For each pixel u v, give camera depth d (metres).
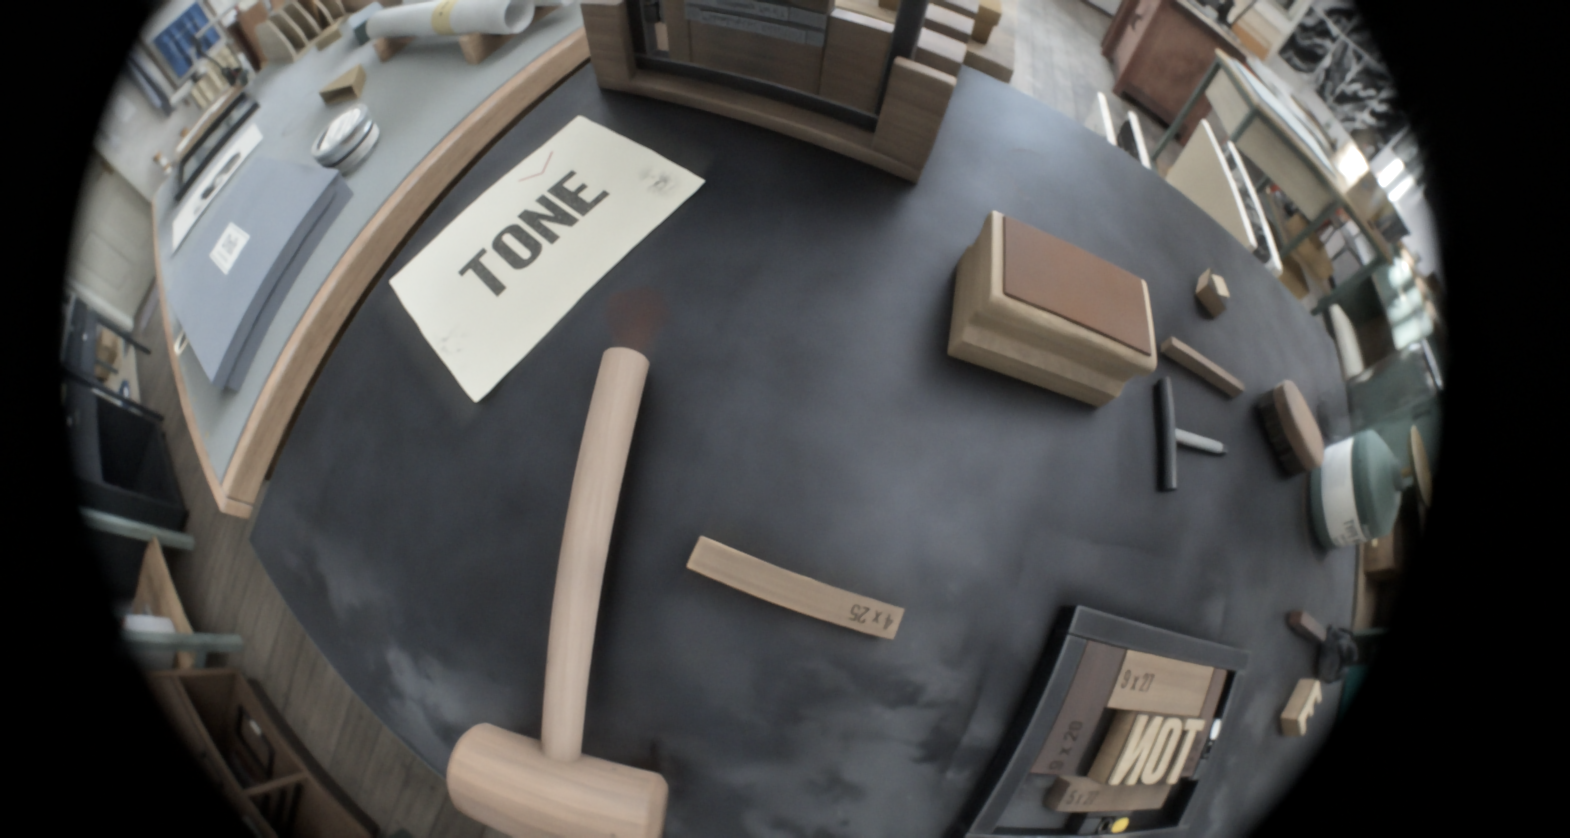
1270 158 0.856
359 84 0.422
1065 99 1.958
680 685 0.189
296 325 0.270
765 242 0.299
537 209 0.310
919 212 0.315
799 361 0.264
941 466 0.240
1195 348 0.276
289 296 0.281
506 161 0.335
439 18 0.385
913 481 0.236
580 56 0.455
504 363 0.258
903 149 0.305
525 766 0.128
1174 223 0.340
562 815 0.111
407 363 0.257
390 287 0.283
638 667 0.192
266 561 0.183
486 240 0.298
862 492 0.234
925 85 0.252
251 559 0.852
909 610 0.207
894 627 0.190
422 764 0.688
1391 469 0.116
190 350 0.251
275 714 0.595
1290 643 0.150
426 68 0.432
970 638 0.199
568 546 0.188
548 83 0.435
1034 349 0.239
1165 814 0.112
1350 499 0.152
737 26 0.286
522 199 0.314
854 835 0.147
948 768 0.164
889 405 0.254
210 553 0.807
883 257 0.296
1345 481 0.163
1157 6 1.422
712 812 0.155
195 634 0.501
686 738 0.176
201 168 0.415
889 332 0.273
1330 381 0.265
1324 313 1.455
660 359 0.263
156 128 0.992
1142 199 0.349
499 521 0.220
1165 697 0.151
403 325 0.269
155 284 1.404
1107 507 0.226
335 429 0.234
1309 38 1.340
